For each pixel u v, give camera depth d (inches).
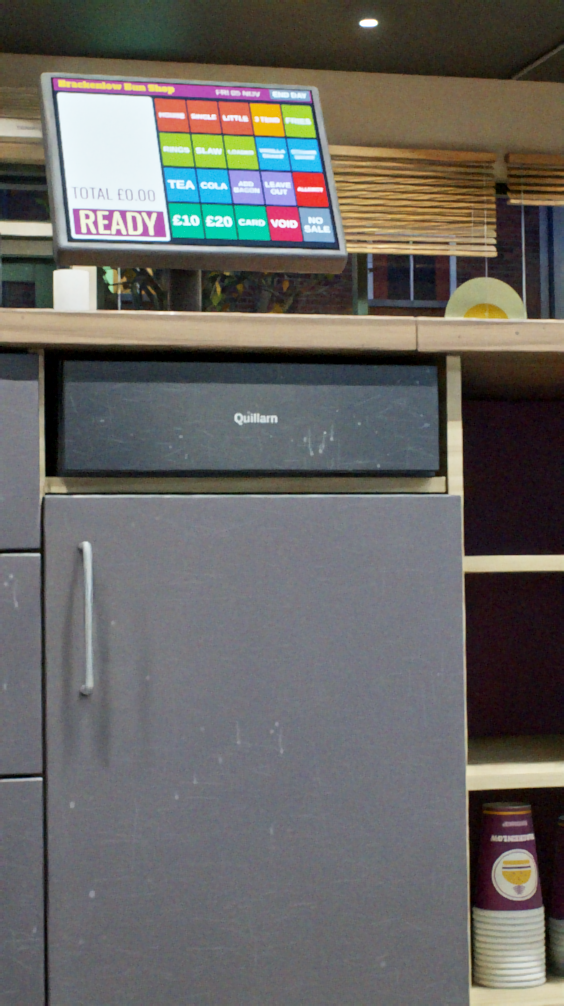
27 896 90.59
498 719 121.42
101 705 91.77
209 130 107.68
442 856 95.60
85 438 92.08
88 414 92.16
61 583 91.53
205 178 105.97
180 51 350.67
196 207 104.87
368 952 94.50
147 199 104.49
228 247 104.17
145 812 92.09
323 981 93.89
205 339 92.85
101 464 92.22
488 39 345.58
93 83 107.60
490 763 103.25
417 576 95.82
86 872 91.31
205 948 92.55
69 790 91.26
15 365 91.39
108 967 91.39
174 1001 92.09
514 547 122.10
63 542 91.63
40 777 91.74
